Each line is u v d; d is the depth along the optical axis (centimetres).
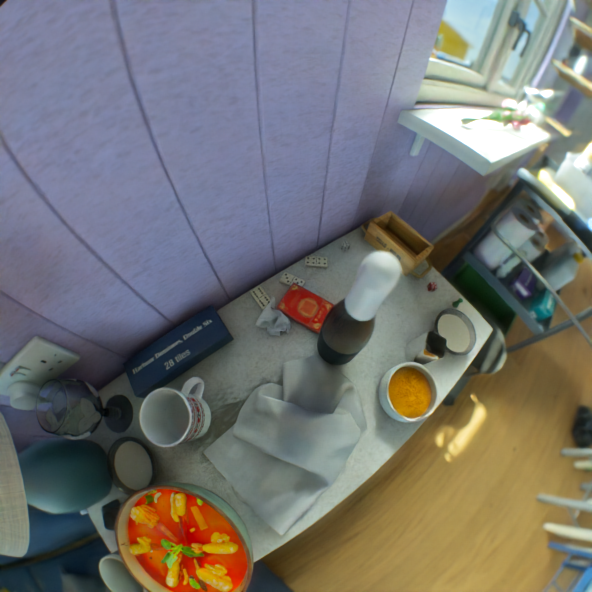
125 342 31.3
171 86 12.8
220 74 14.4
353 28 15.7
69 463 18.6
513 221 58.9
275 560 65.5
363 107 26.8
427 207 80.9
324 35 15.4
